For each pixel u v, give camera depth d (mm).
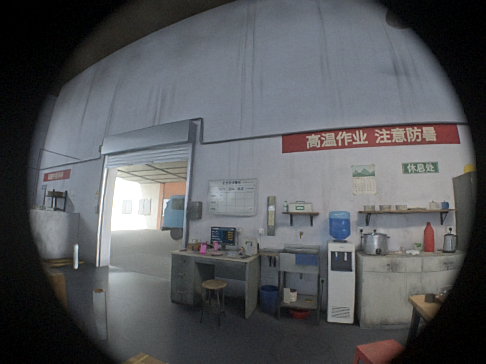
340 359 1496
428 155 2393
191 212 3300
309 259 2272
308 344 1770
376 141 2647
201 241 3287
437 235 2216
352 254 2233
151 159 3854
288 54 3319
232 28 3854
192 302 2522
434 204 2165
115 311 2189
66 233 4191
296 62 3244
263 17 3646
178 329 1980
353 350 1606
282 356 1597
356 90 2845
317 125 2961
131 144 3921
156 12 4163
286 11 3496
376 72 2780
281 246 2854
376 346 1049
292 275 2739
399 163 2510
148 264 4652
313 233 2741
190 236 3371
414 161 2447
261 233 2925
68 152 5222
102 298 1619
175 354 1552
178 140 3509
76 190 4752
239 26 3802
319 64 3103
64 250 4093
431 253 2019
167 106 4054
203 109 3718
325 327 2078
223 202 3255
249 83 3477
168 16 4327
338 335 1895
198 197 3441
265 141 3197
